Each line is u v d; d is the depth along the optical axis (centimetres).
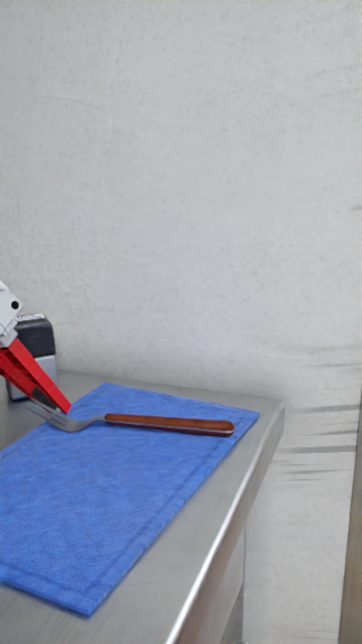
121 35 65.4
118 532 46.6
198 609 41.8
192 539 46.5
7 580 41.9
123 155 69.1
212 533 47.2
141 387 72.5
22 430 62.7
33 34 68.5
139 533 46.5
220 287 69.8
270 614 80.0
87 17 66.0
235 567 63.4
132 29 64.9
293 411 71.2
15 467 55.2
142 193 69.6
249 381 71.8
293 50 60.6
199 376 73.7
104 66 67.0
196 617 41.5
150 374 75.7
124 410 65.9
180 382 74.7
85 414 65.1
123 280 73.3
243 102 63.4
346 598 75.6
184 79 64.7
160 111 66.4
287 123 62.7
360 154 61.3
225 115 64.4
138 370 76.1
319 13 59.0
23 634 37.9
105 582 41.6
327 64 60.0
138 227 70.9
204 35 62.8
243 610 74.3
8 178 74.4
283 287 67.5
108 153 69.6
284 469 73.6
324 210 63.9
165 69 65.0
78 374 76.2
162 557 44.6
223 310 70.4
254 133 64.0
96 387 72.5
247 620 81.4
